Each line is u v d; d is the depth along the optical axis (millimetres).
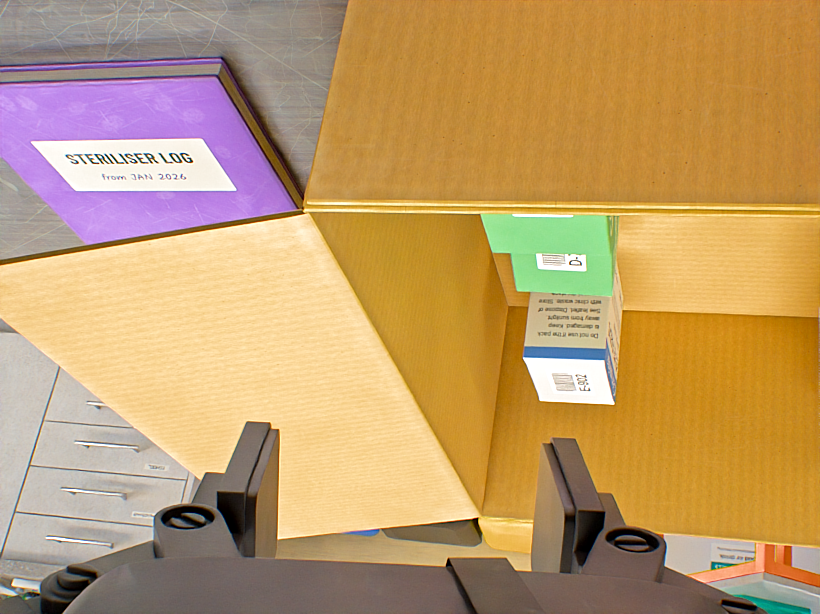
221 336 558
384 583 153
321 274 505
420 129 456
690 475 831
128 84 699
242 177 782
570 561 199
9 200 908
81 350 564
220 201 819
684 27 447
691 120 428
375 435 688
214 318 540
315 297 525
